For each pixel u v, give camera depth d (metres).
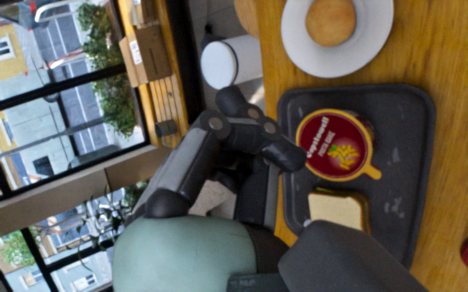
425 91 0.297
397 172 0.364
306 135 0.461
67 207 2.210
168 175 0.112
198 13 1.823
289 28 0.446
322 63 0.417
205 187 2.034
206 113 0.124
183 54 2.120
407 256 0.368
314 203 0.512
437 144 0.302
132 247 0.106
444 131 0.289
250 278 0.074
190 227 0.097
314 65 0.430
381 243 0.420
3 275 2.397
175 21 2.015
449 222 0.311
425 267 0.357
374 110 0.369
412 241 0.354
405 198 0.362
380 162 0.385
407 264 0.370
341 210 0.456
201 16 1.808
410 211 0.359
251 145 0.128
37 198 2.106
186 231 0.096
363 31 0.340
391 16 0.291
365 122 0.373
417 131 0.320
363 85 0.359
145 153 2.287
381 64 0.338
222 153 0.145
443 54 0.263
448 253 0.320
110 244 2.633
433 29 0.263
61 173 2.271
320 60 0.419
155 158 2.332
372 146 0.367
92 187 2.227
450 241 0.314
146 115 2.294
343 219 0.457
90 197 2.248
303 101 0.489
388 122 0.355
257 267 0.090
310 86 0.465
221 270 0.089
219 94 0.170
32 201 2.101
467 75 0.247
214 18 1.703
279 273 0.063
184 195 0.106
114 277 0.116
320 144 0.440
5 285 2.410
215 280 0.088
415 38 0.286
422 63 0.289
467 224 0.289
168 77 1.791
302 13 0.416
